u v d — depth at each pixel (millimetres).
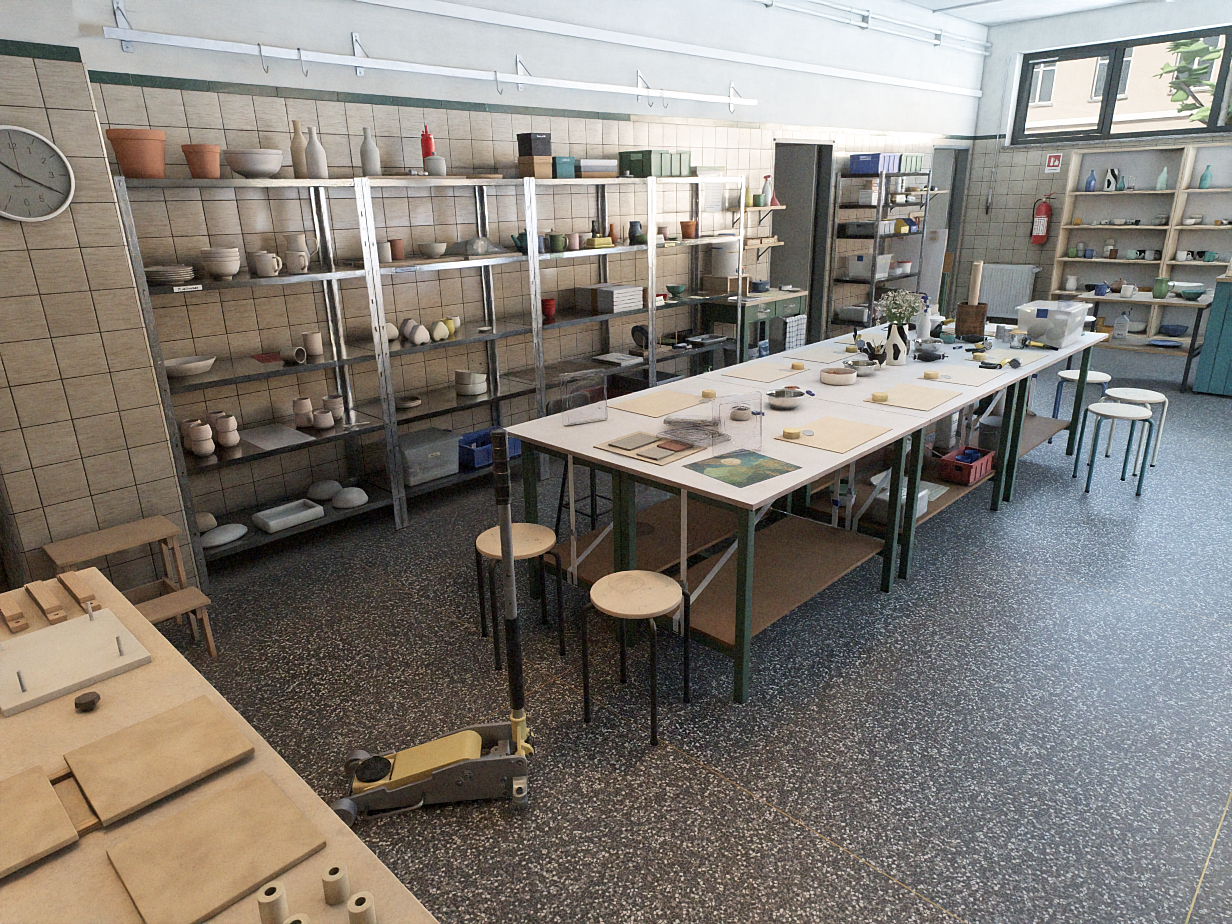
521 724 2347
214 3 3560
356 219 4215
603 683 2903
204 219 3700
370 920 1034
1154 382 6988
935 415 3336
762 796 2356
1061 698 2781
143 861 1145
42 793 1264
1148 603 3390
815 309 7838
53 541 3046
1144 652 3044
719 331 6679
